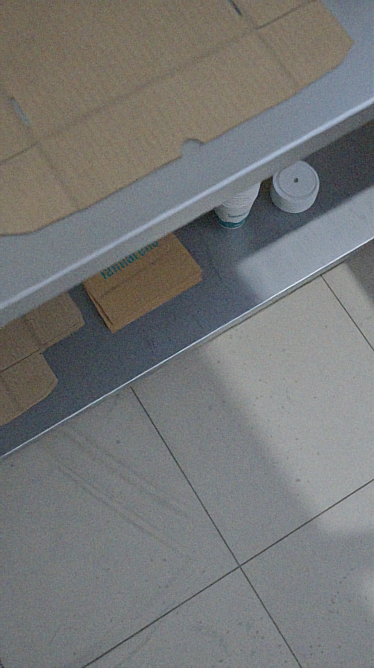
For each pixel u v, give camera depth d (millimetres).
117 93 713
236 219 1359
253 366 1572
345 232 1408
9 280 663
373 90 719
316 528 1482
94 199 683
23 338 1337
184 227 1408
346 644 1424
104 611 1436
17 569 1456
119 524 1481
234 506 1492
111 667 1409
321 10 741
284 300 1612
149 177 691
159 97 712
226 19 737
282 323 1598
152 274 1366
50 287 675
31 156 694
